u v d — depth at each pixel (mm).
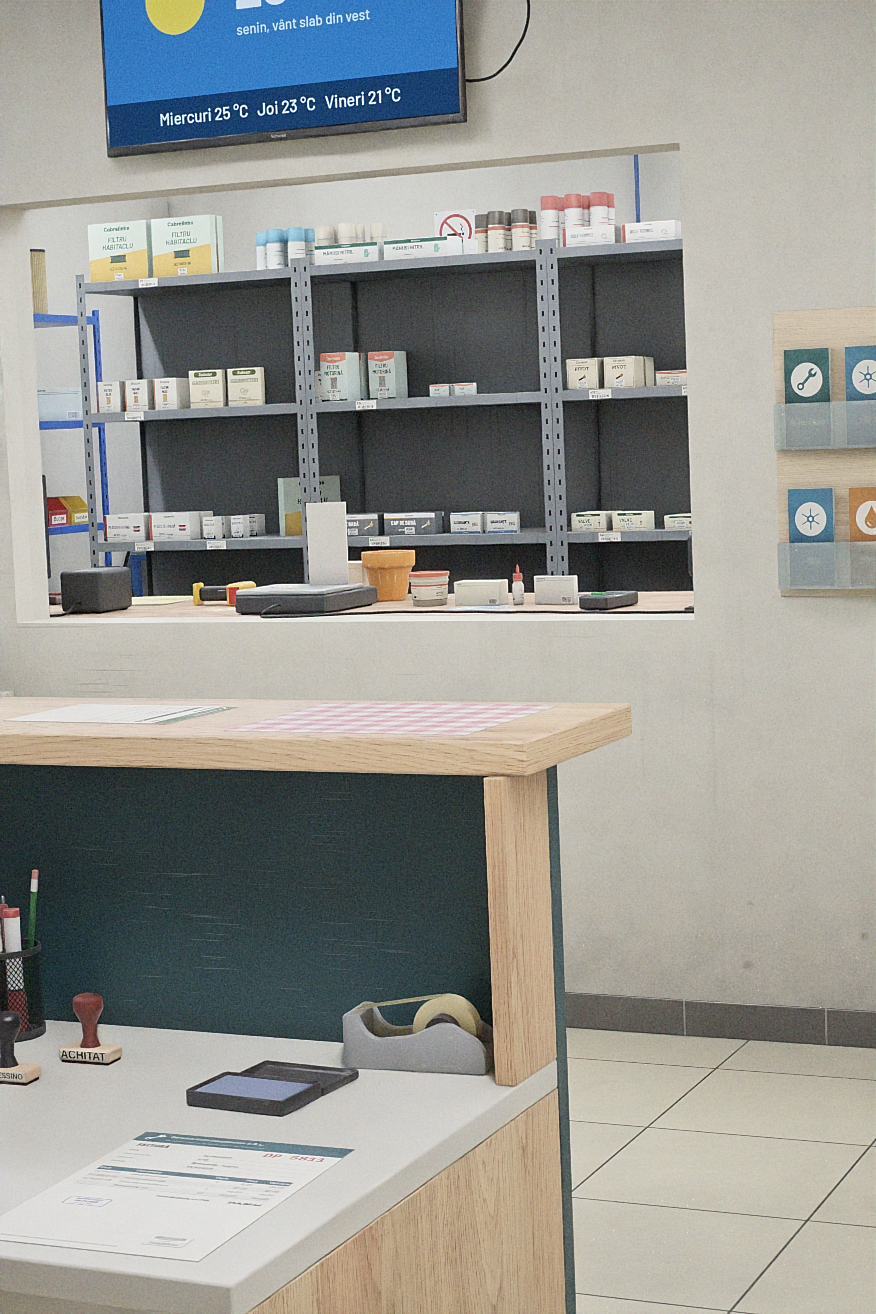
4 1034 2369
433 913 2430
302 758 2360
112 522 8565
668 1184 4367
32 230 11064
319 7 5459
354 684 5681
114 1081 2369
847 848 5226
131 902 2578
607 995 5489
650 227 7633
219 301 8722
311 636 5715
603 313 8122
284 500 8406
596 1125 4757
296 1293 1876
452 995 2371
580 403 8189
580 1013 5521
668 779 5381
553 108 5329
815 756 5235
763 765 5286
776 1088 4966
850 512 5115
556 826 2386
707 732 5332
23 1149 2150
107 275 8464
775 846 5294
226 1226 1913
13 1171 2085
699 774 5349
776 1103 4856
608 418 8153
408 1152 2096
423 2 5353
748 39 5132
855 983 5250
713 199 5200
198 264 8315
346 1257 1957
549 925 2369
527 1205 2318
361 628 5659
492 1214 2238
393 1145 2118
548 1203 2369
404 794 2429
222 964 2539
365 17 5414
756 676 5272
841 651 5187
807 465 5169
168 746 2422
